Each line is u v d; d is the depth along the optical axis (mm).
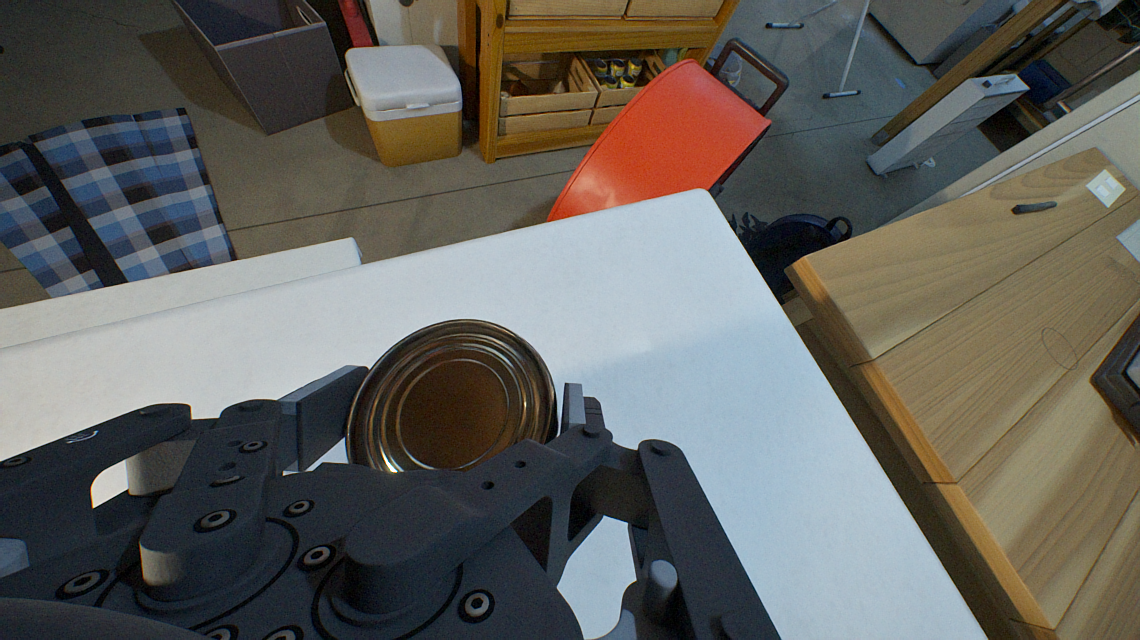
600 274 389
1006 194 695
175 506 53
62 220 1016
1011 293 571
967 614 346
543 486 74
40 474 66
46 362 247
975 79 1747
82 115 1149
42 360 246
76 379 247
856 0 3212
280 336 289
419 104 1180
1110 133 938
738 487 337
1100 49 2656
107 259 1011
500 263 364
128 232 1047
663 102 731
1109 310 629
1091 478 459
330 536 61
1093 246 706
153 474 88
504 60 1441
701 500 78
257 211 1174
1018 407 475
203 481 62
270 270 320
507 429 128
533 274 368
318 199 1242
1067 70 2809
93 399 246
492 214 1395
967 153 2616
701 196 474
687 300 404
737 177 1849
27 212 1003
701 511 75
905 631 325
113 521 81
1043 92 2703
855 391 516
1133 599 403
